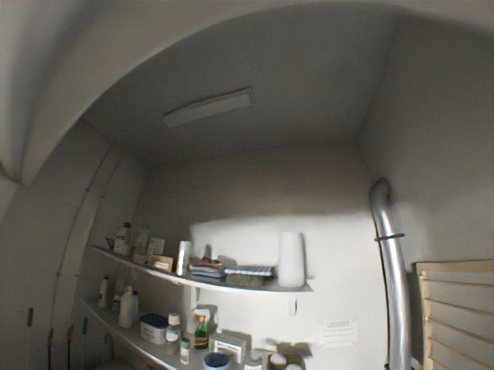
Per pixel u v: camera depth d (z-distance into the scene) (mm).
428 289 289
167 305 706
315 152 982
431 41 192
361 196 744
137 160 1285
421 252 367
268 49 495
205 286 475
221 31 430
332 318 493
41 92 61
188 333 586
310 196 841
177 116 768
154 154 1200
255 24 406
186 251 637
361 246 620
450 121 230
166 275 530
